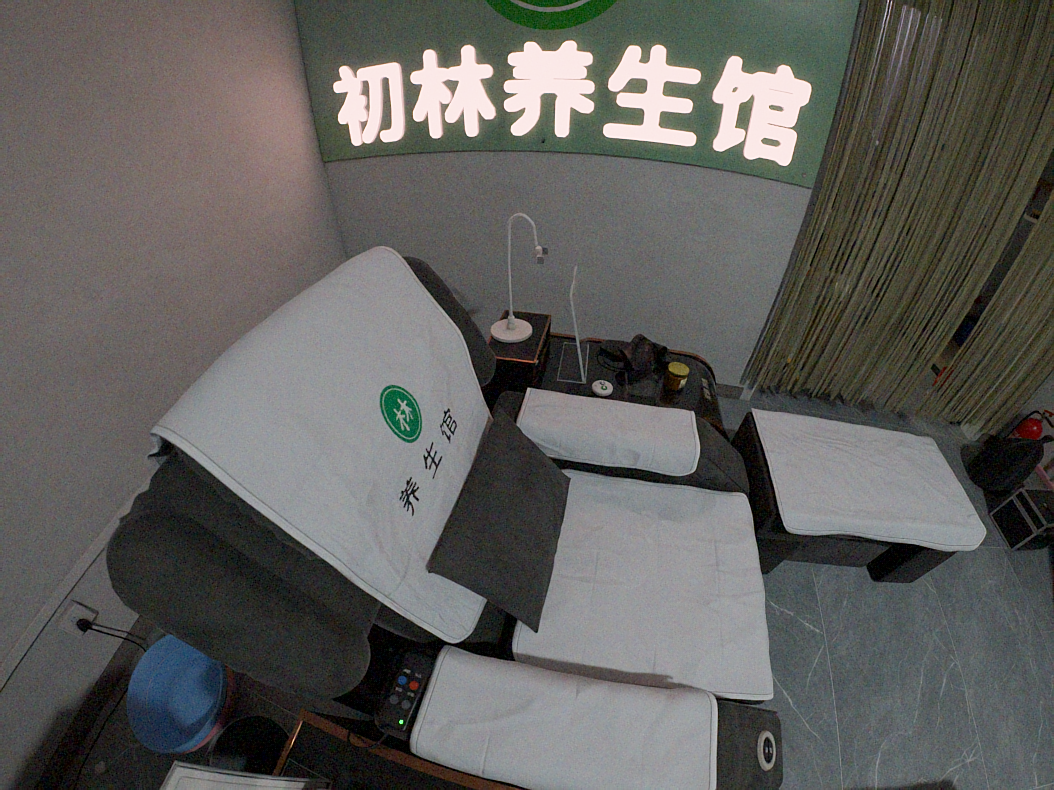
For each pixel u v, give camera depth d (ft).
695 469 3.001
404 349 2.050
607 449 3.103
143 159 2.418
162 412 3.229
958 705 2.204
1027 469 3.555
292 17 3.325
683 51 3.081
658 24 2.953
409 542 1.903
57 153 1.674
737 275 4.682
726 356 5.554
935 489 2.881
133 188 2.422
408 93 3.981
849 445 3.410
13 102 1.211
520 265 5.409
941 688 2.391
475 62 3.600
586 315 5.715
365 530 1.574
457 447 2.431
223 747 1.870
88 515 2.436
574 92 3.628
